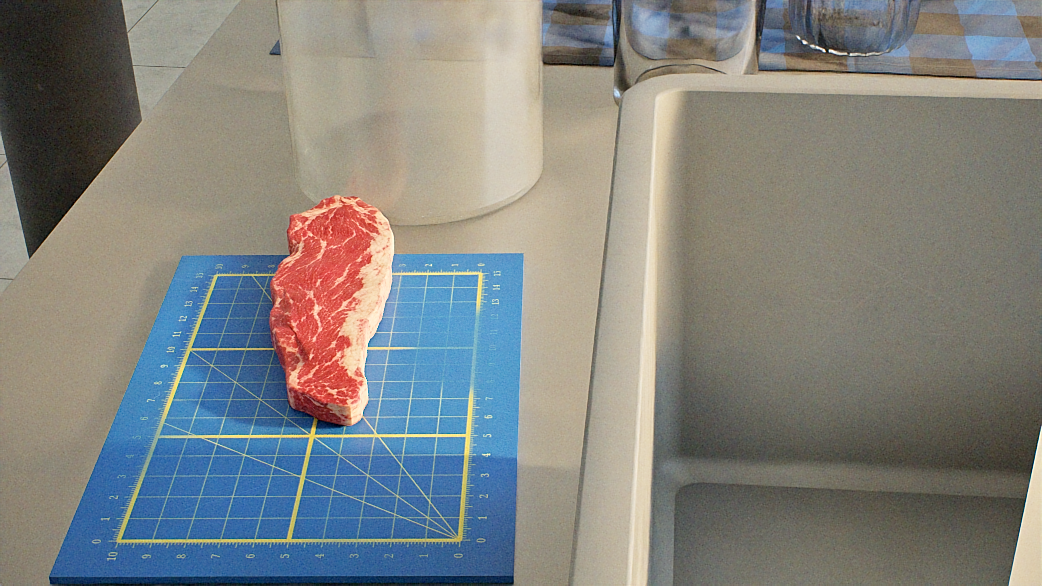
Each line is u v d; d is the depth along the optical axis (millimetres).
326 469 463
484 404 490
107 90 1270
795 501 445
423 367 509
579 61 735
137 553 431
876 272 417
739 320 430
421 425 481
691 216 414
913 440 445
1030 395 433
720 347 435
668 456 455
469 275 560
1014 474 446
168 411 490
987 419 438
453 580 422
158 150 662
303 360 497
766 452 452
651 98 389
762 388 441
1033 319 420
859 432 445
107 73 1265
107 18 1249
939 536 430
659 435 448
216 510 447
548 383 505
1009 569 418
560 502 452
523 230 595
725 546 428
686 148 404
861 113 394
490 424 481
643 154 362
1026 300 417
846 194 406
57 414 495
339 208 585
